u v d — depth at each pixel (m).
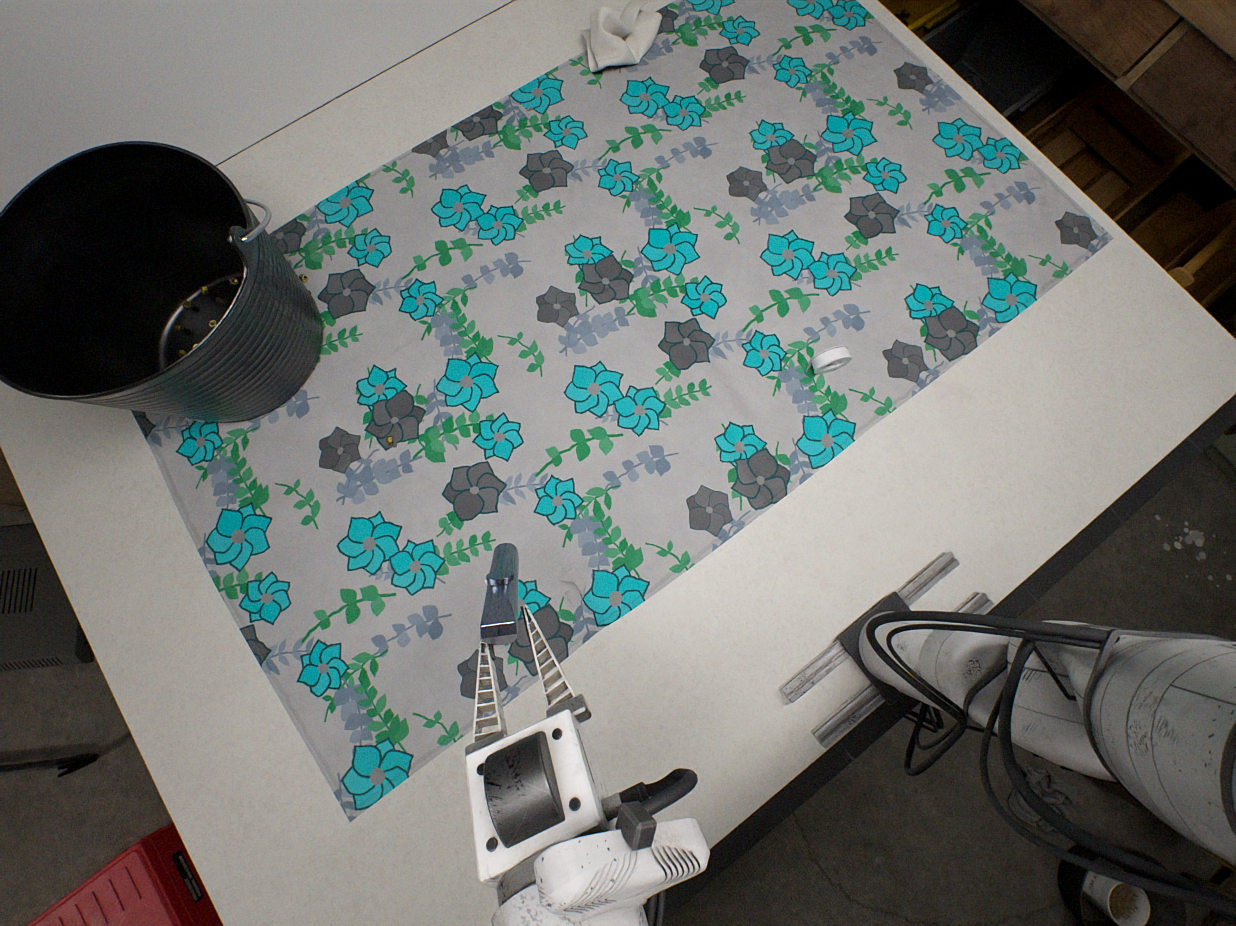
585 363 0.792
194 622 0.710
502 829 0.260
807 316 0.808
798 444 0.763
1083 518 0.738
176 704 0.687
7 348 0.591
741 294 0.816
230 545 0.732
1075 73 1.503
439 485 0.751
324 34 0.814
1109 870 0.201
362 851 0.649
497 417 0.773
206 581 0.722
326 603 0.715
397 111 0.897
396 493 0.748
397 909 0.634
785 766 0.669
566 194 0.858
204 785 0.665
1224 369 0.788
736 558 0.728
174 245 0.744
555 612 0.712
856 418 0.771
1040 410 0.774
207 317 0.805
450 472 0.755
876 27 0.935
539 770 0.268
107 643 0.704
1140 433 0.766
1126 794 1.192
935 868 1.267
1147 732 0.210
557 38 0.931
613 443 0.764
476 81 0.911
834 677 0.693
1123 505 0.745
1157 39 0.881
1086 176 1.393
